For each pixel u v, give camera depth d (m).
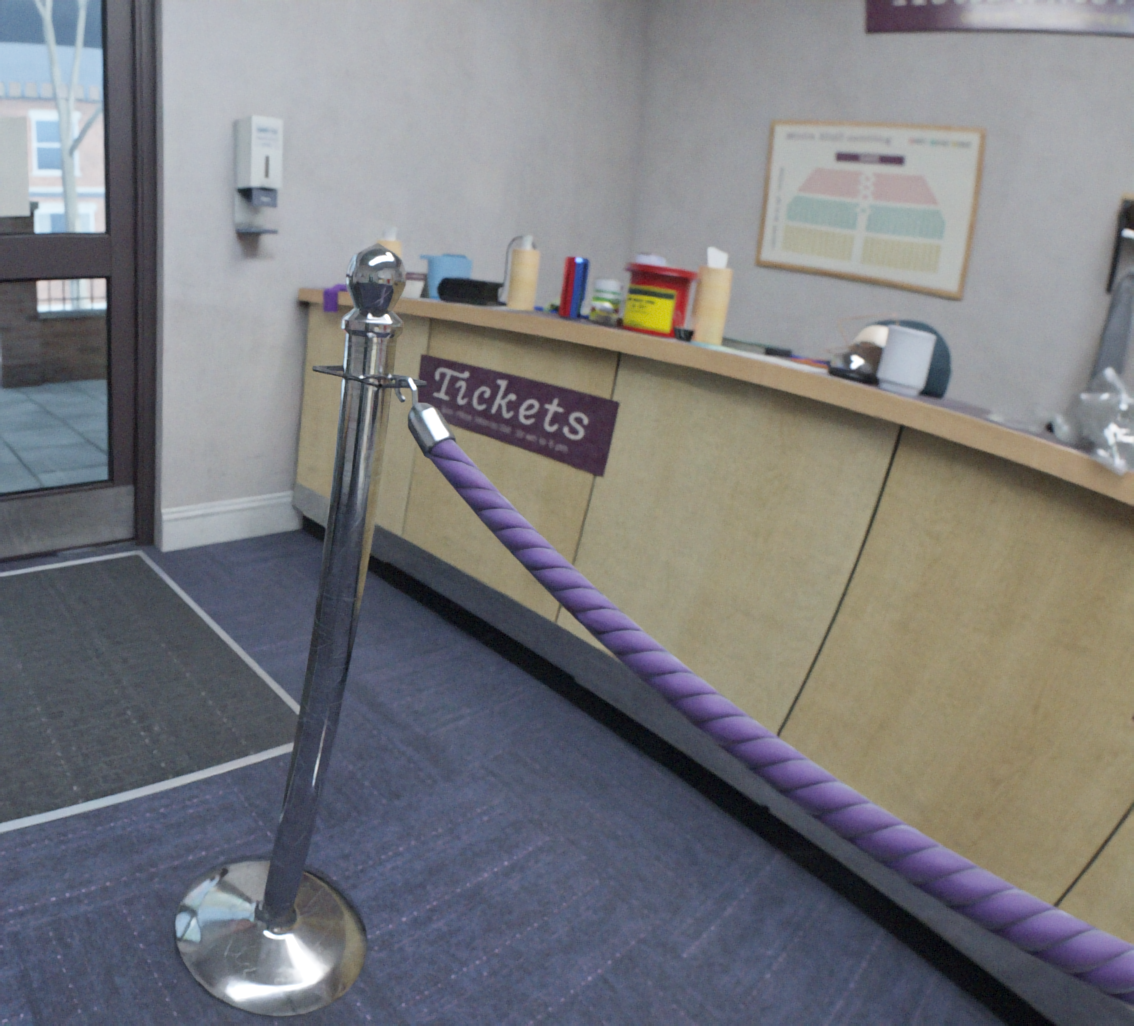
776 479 0.885
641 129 2.377
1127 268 0.735
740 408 0.930
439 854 1.077
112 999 0.869
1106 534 0.381
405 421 1.819
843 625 0.788
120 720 1.478
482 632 1.712
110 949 0.950
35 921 0.999
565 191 2.358
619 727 1.310
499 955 0.871
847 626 0.782
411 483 1.840
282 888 0.885
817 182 1.706
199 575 2.154
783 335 2.028
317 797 0.809
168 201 1.872
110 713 1.502
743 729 0.303
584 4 2.020
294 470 2.415
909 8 1.117
